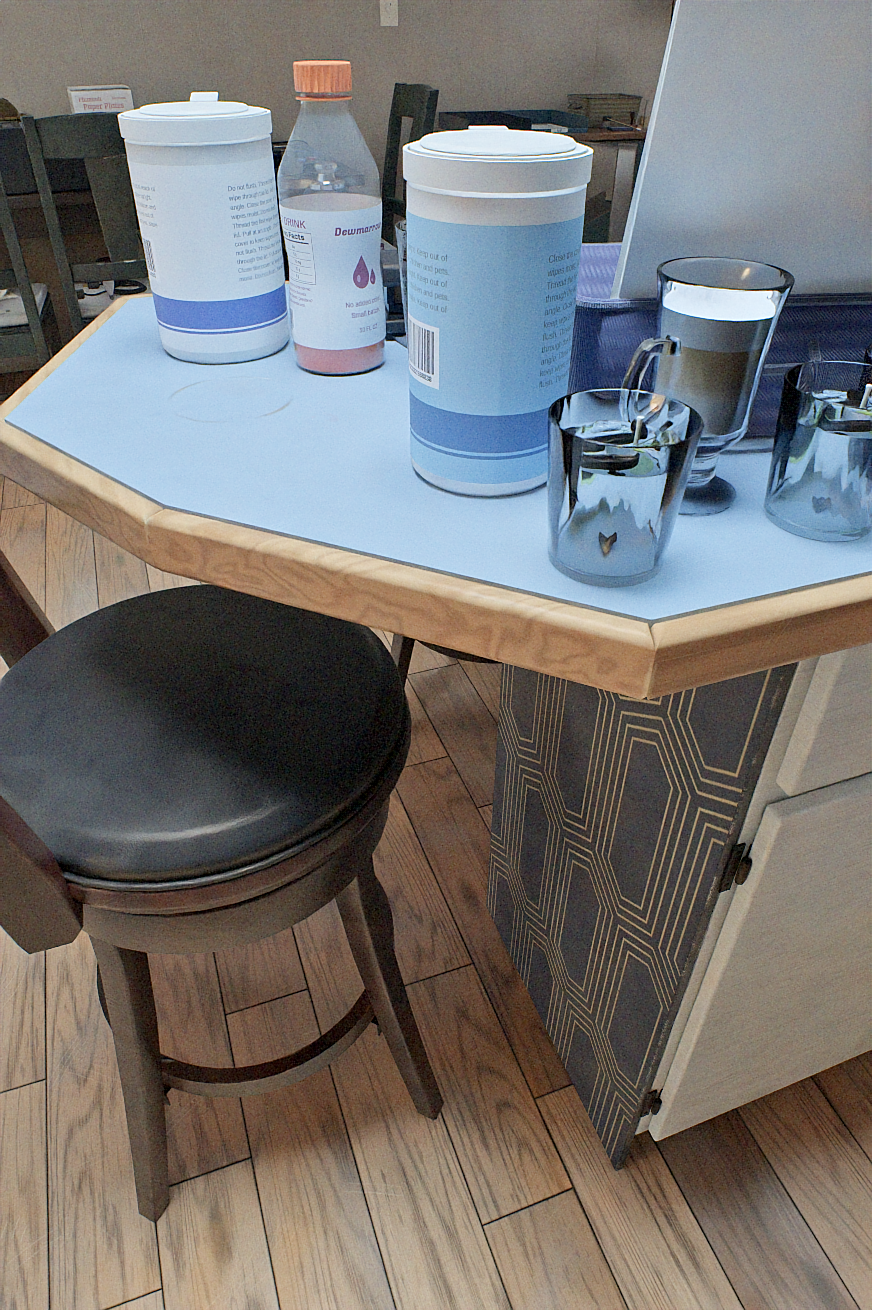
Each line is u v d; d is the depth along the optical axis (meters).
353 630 0.905
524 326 0.506
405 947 1.344
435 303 0.508
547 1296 0.975
